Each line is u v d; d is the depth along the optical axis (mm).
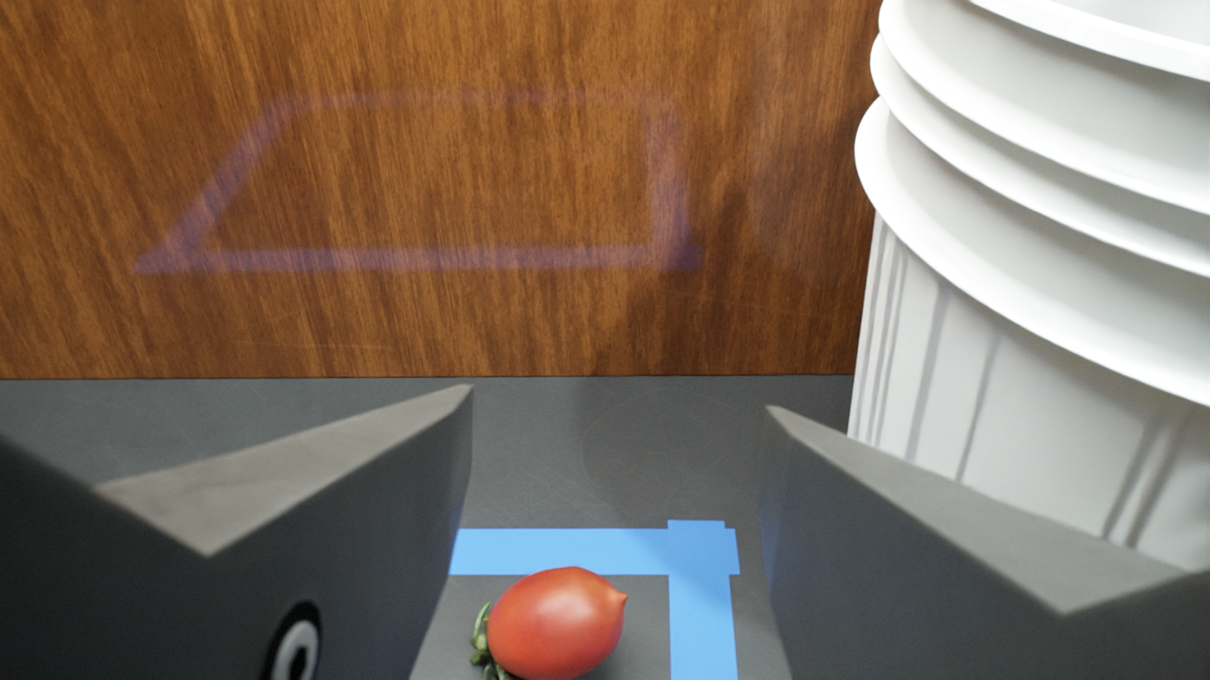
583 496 590
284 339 671
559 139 573
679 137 570
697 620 513
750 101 556
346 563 67
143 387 687
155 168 589
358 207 604
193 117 568
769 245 616
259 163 586
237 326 665
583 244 618
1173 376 256
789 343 665
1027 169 270
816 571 83
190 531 52
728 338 663
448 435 89
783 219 604
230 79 553
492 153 579
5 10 530
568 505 584
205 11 529
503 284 639
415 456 80
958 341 322
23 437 646
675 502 584
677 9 523
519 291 642
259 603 55
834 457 81
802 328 657
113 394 681
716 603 522
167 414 662
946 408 339
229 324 664
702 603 522
